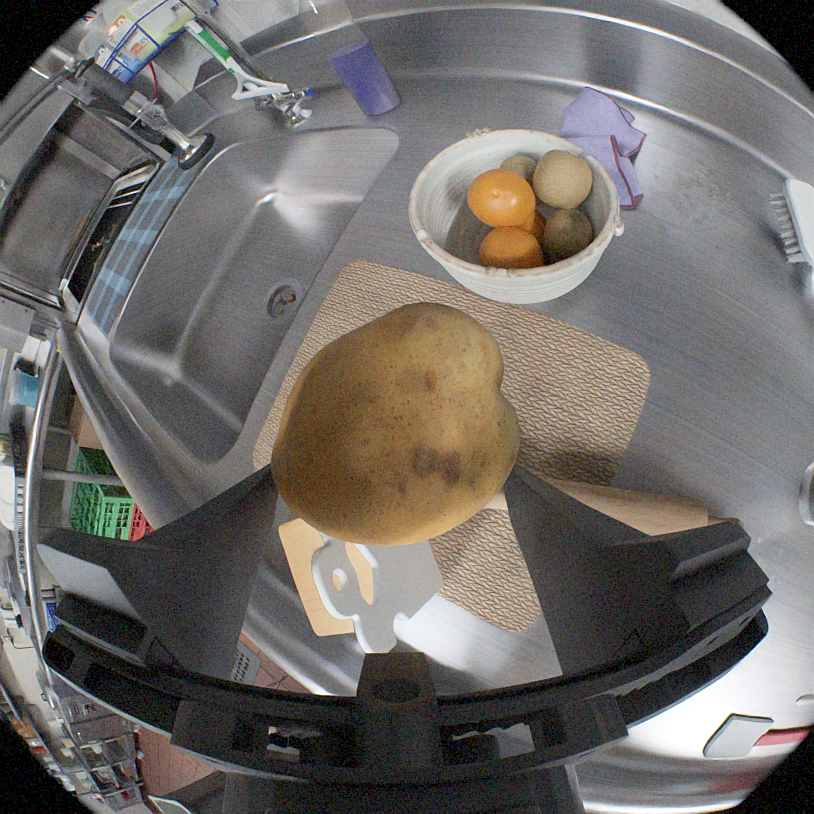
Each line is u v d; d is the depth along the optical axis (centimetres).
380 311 35.3
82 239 95.0
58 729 95.3
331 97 49.7
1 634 75.5
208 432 55.0
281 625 28.1
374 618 17.2
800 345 19.8
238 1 28.1
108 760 108.7
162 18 21.5
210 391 72.7
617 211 19.6
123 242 70.9
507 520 27.9
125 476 37.9
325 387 9.3
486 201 22.4
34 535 75.5
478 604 27.3
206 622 7.0
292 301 70.6
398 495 9.0
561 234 23.0
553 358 28.9
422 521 9.5
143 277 61.8
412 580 23.4
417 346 9.1
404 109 41.9
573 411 27.6
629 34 18.3
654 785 13.0
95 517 121.6
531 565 10.3
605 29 19.6
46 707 93.7
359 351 9.4
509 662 25.6
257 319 71.9
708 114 22.5
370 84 37.0
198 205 65.2
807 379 19.1
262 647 26.4
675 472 24.0
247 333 72.1
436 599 28.9
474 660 26.6
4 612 81.8
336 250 39.5
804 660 11.7
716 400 23.4
